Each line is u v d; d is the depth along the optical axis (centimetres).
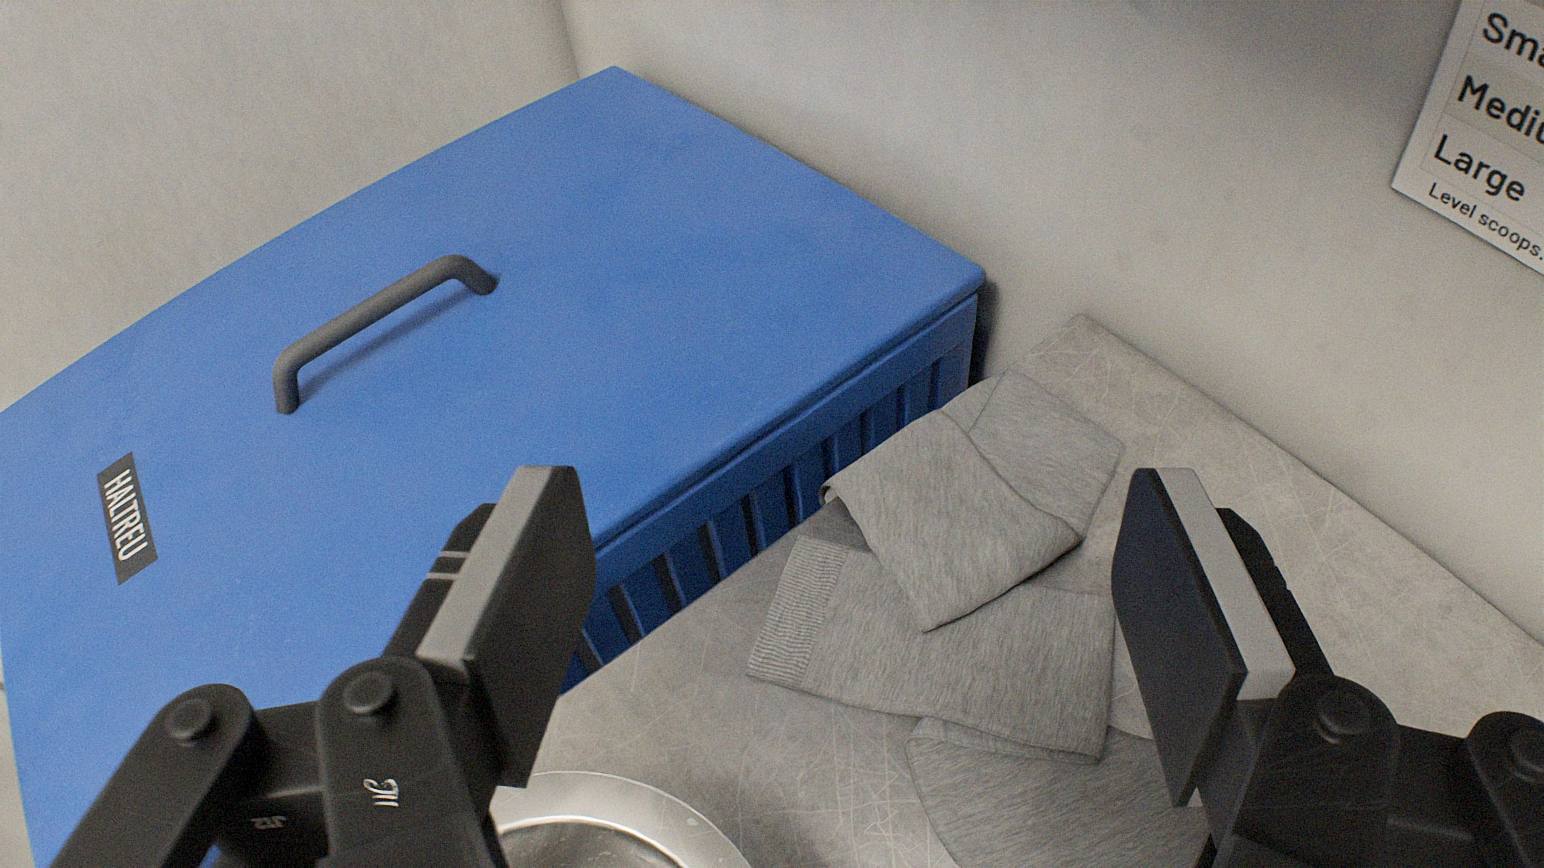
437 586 9.7
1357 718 6.2
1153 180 39.3
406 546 42.5
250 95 67.5
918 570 37.9
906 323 48.4
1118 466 41.4
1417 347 31.5
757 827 32.8
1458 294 28.6
